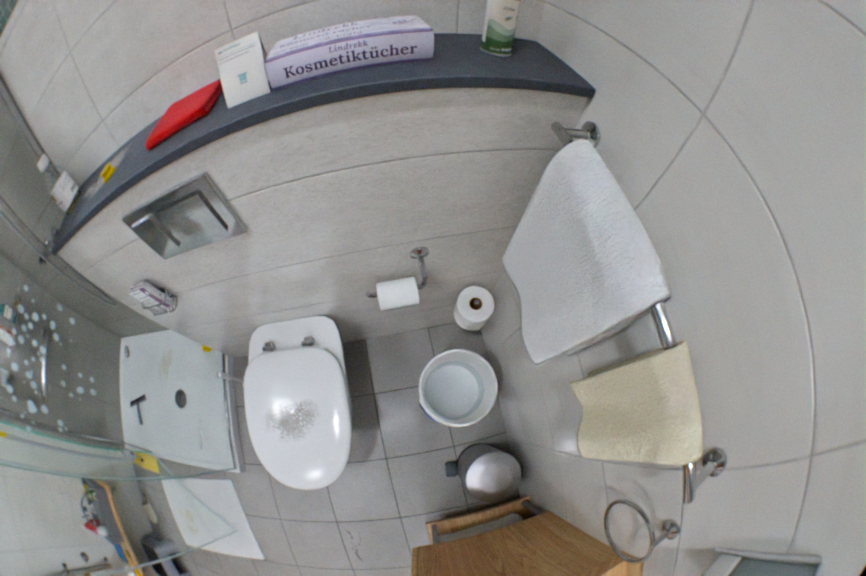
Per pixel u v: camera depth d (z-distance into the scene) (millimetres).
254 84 277
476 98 347
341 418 757
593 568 286
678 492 215
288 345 887
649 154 273
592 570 281
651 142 261
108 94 182
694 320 245
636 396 271
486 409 972
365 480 1043
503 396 1130
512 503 878
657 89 211
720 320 199
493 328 1144
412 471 1070
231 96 276
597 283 318
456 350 1044
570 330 397
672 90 188
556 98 353
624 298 276
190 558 611
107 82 156
